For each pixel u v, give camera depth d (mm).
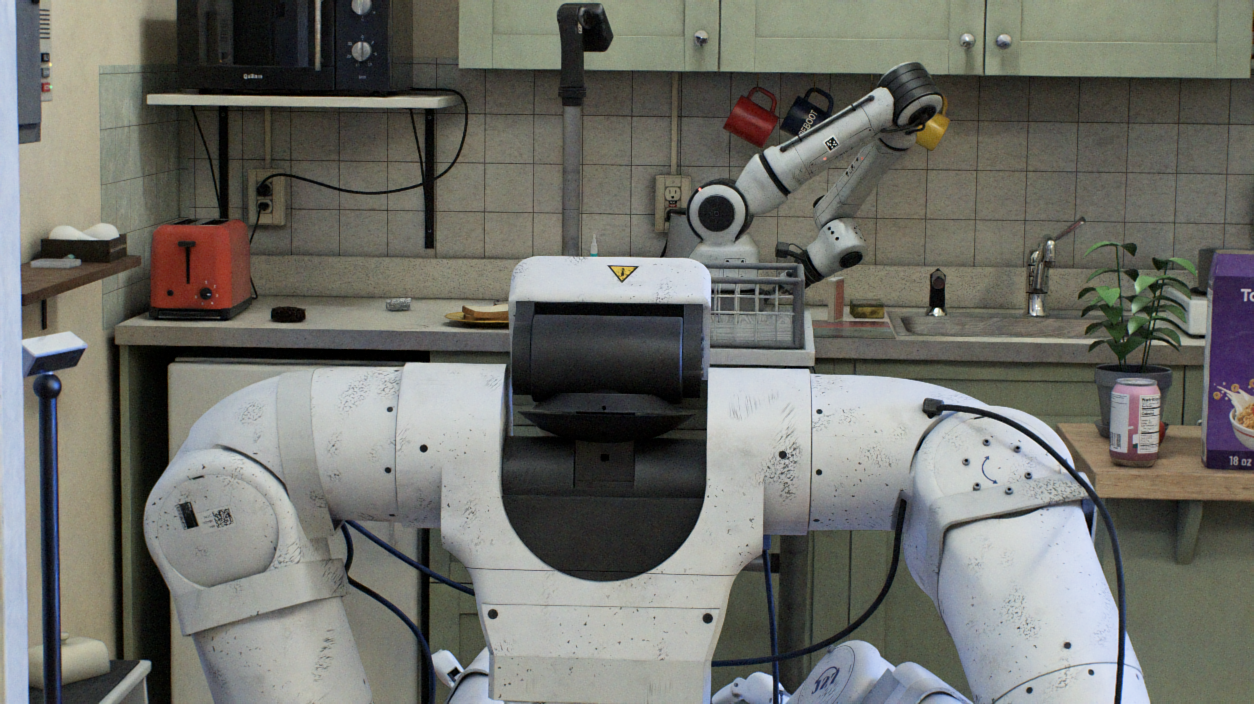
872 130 4442
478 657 1816
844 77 5198
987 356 4624
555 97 5237
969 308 5221
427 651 1543
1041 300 5036
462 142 5180
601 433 1433
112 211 4749
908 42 4868
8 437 1189
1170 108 5169
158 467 5007
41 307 4287
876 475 1419
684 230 4986
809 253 4706
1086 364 4648
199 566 1445
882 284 5228
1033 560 1349
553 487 1440
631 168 5247
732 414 1422
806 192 5233
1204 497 3202
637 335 1447
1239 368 3209
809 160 4442
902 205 5225
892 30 4874
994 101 5187
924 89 4412
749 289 4497
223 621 1440
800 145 4447
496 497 1421
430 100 4854
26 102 3854
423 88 5219
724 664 1505
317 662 1454
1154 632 3329
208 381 4720
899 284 5226
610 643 1419
